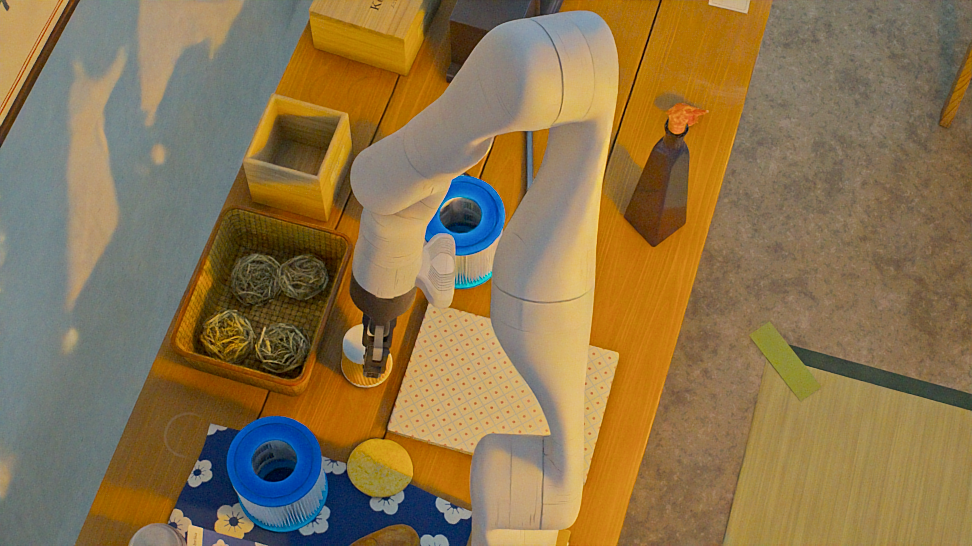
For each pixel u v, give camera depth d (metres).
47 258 1.740
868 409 2.608
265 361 1.778
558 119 1.231
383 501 1.750
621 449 1.786
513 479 1.411
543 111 1.212
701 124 1.988
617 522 1.747
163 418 1.787
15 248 1.664
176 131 2.031
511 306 1.321
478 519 1.434
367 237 1.577
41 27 1.368
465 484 1.762
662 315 1.864
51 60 1.579
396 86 2.001
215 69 2.107
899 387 2.626
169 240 2.106
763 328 2.669
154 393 1.801
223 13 2.063
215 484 1.752
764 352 2.648
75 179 1.735
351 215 1.914
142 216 1.970
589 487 1.765
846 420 2.598
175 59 1.956
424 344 1.826
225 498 1.745
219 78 2.133
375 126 1.973
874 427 2.594
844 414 2.603
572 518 1.435
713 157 1.966
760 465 2.558
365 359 1.696
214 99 2.143
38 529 1.928
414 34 1.973
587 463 1.765
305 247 1.861
